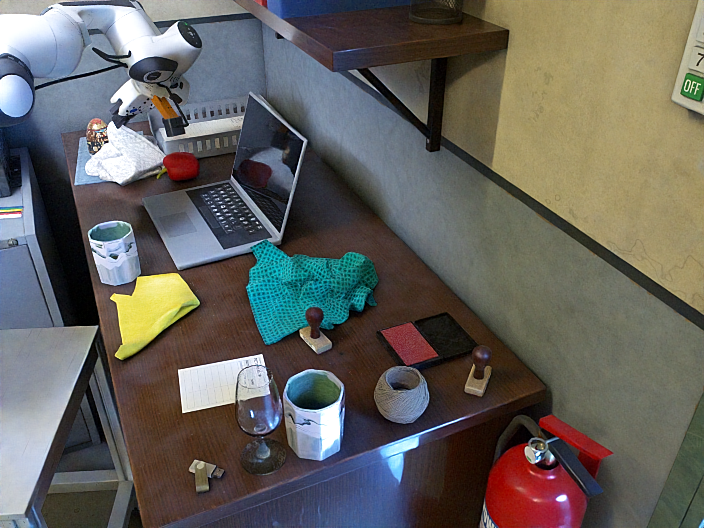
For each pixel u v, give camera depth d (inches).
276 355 43.59
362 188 62.58
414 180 52.31
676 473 33.10
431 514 45.05
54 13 48.09
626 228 32.58
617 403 36.18
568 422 40.79
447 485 43.97
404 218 55.62
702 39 24.94
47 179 78.70
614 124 31.73
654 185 30.35
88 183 64.72
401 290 49.78
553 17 33.85
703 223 28.38
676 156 28.86
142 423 38.58
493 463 41.96
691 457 31.93
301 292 49.19
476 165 43.60
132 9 54.71
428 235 52.29
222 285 50.30
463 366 42.72
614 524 38.92
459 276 49.21
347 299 48.47
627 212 32.27
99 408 58.25
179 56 56.44
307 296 47.44
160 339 44.95
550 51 34.63
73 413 48.72
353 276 48.09
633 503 36.90
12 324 62.64
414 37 35.77
